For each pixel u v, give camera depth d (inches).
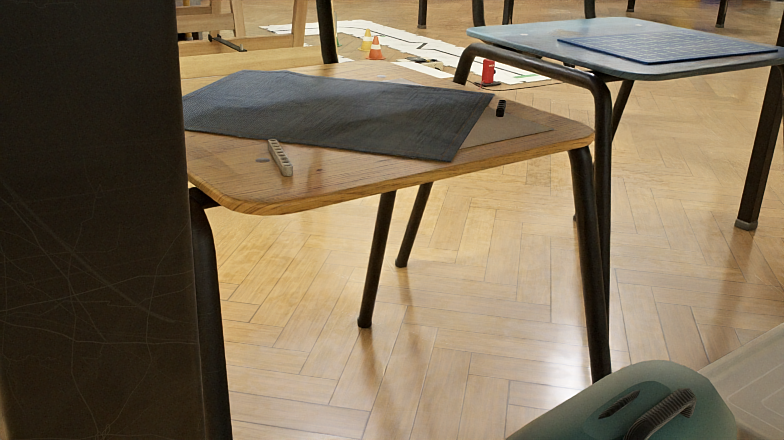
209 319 22.09
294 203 21.38
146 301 4.91
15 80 4.05
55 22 4.06
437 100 31.79
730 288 56.15
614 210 69.36
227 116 28.54
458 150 26.05
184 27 110.15
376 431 39.99
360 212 66.88
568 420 16.56
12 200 4.24
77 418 4.92
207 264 21.84
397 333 48.88
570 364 46.32
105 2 4.17
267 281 54.67
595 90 39.49
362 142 26.24
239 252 58.81
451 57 129.71
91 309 4.72
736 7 205.87
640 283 56.39
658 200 72.04
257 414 40.93
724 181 77.57
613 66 39.89
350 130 27.44
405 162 24.71
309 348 46.94
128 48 4.32
